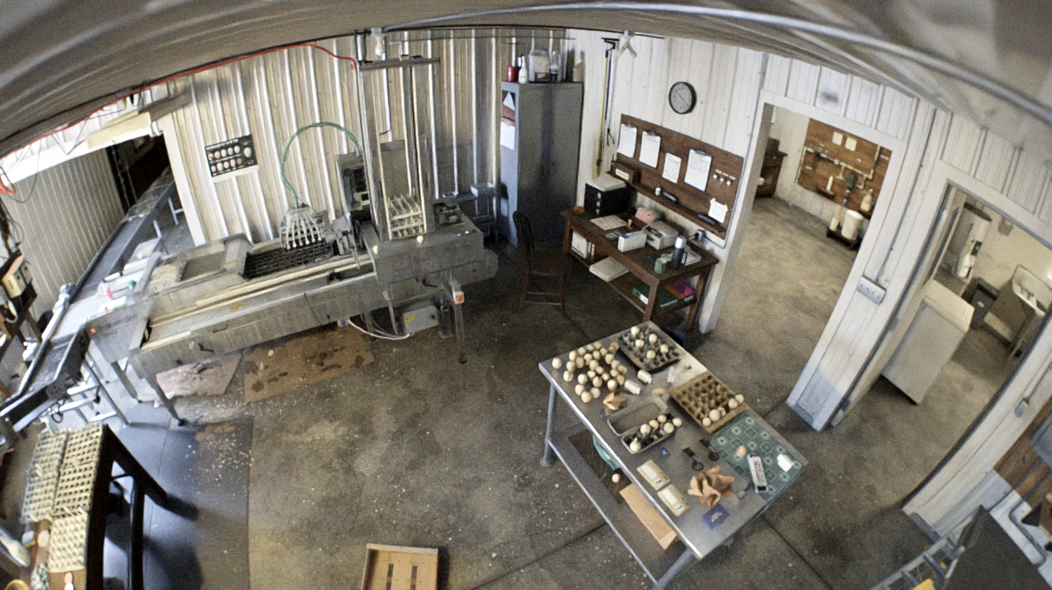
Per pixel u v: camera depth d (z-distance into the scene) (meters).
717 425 1.757
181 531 1.837
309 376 3.094
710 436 1.732
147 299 2.306
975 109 0.670
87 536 1.030
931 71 0.407
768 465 1.579
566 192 4.791
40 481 1.084
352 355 3.323
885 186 1.873
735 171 2.876
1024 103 0.173
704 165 3.109
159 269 2.598
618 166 3.911
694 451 1.670
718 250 3.294
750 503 1.438
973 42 0.187
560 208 4.872
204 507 2.023
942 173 1.509
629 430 1.763
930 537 1.752
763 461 1.599
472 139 4.354
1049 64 0.104
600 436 1.750
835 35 0.346
